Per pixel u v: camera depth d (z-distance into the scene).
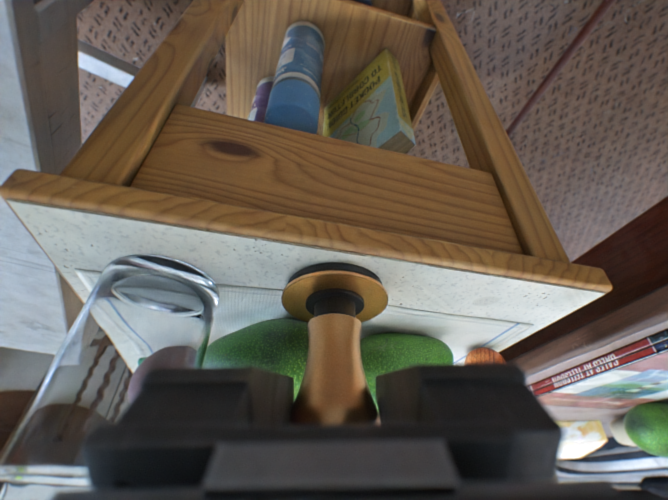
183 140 0.215
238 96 0.532
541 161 1.019
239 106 0.546
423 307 0.225
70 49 0.174
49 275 0.268
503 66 0.796
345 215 0.211
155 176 0.192
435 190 0.249
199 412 0.071
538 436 0.066
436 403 0.073
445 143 0.970
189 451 0.060
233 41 0.468
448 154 1.001
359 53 0.479
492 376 0.079
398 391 0.107
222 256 0.179
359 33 0.458
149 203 0.159
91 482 0.061
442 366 0.082
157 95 0.224
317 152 0.241
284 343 0.204
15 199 0.148
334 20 0.446
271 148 0.231
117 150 0.188
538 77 0.816
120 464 0.060
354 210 0.216
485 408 0.072
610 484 0.057
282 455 0.057
